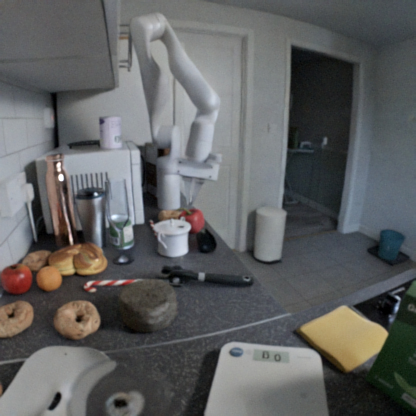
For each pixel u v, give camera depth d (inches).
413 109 89.69
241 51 84.71
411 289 11.14
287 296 79.08
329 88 134.84
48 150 40.75
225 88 87.44
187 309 20.52
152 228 35.14
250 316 19.83
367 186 120.00
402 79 91.62
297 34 86.30
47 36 14.07
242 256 103.34
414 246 96.35
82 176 31.06
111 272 25.07
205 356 15.99
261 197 102.73
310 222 138.27
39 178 29.15
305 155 164.39
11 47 15.23
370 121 109.93
